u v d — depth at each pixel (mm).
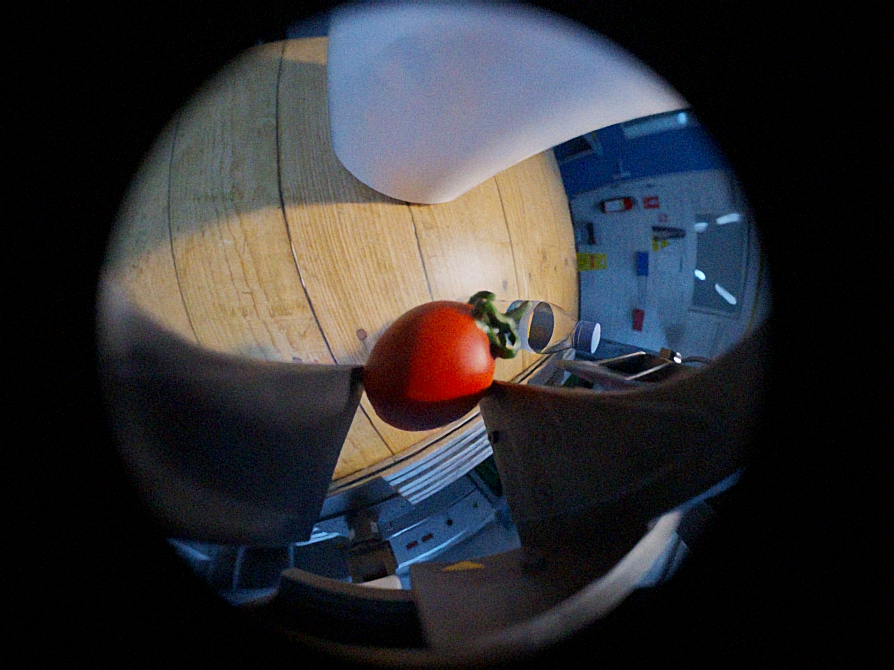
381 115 71
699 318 699
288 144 111
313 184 149
